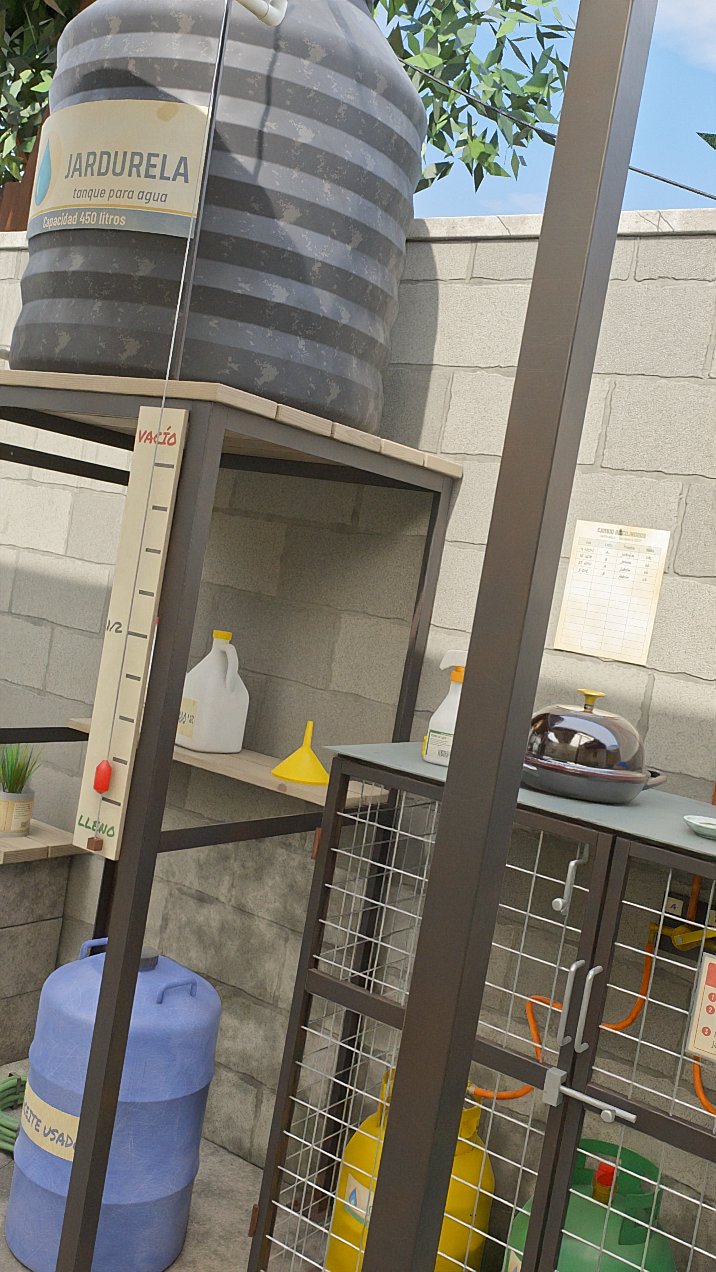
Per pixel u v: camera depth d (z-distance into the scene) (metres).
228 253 2.243
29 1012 3.353
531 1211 2.011
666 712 2.457
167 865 3.206
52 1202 2.391
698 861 1.880
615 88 1.203
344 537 2.932
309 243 2.297
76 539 3.464
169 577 2.097
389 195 2.427
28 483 3.592
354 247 2.374
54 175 2.355
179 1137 2.448
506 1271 2.199
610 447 2.553
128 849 2.121
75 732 3.092
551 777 2.141
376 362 2.520
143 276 2.240
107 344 2.259
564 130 1.232
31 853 3.180
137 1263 2.422
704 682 2.416
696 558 2.437
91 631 3.411
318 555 2.973
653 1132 1.900
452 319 2.788
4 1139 2.845
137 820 2.112
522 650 1.240
